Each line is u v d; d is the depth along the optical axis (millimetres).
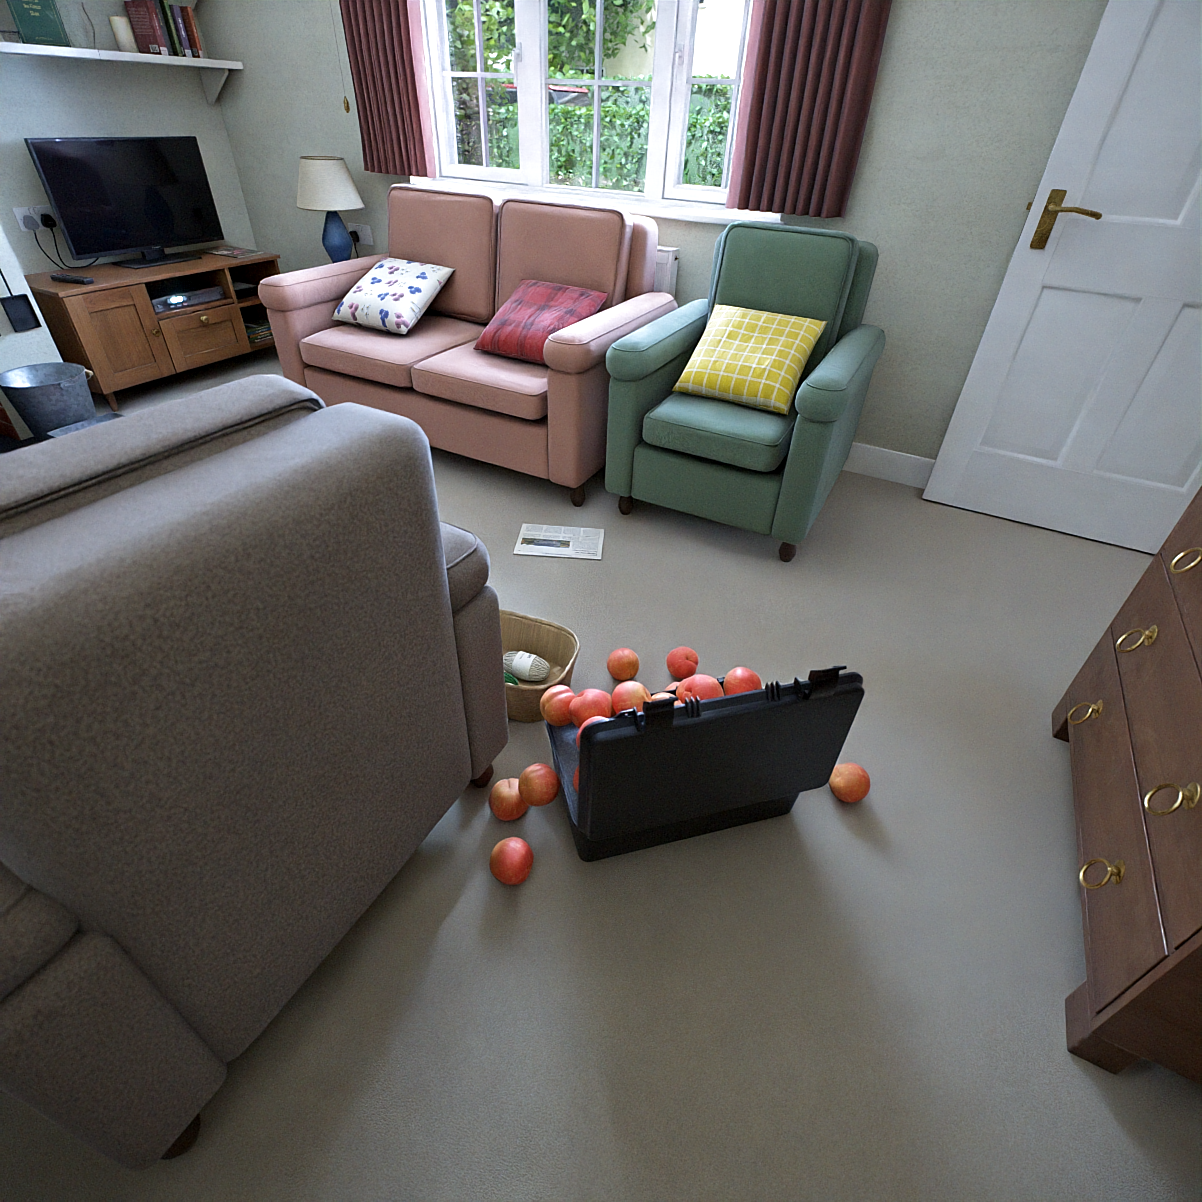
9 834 538
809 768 1183
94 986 639
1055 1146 947
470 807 1365
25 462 603
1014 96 1935
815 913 1210
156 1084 755
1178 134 1736
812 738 1124
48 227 2808
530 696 1483
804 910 1214
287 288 2444
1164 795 1014
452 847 1290
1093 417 2146
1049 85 1889
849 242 2005
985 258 2166
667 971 1119
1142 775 1100
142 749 596
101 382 2813
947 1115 971
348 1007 1057
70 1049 637
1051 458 2274
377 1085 975
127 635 555
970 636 1882
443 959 1122
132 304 2833
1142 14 1656
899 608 1978
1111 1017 959
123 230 2918
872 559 2192
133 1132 746
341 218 3297
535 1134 936
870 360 2002
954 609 1984
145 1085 740
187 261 3132
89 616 529
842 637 1857
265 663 692
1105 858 1126
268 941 840
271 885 819
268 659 694
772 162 2224
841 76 2021
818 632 1871
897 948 1165
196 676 623
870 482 2657
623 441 2112
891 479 2670
